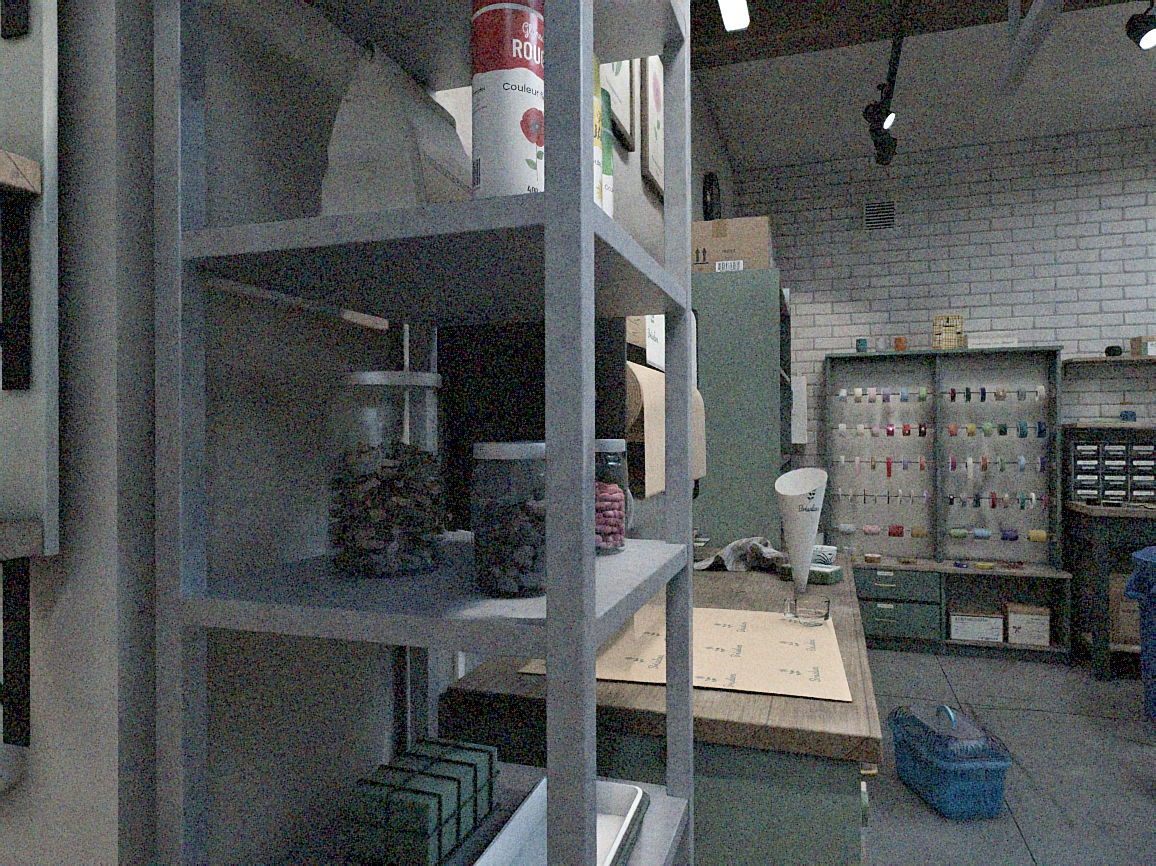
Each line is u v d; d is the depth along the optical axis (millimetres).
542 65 658
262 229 636
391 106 768
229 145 784
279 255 649
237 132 795
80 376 672
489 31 641
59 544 680
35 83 638
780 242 4927
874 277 4746
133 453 674
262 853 825
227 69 782
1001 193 4521
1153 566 3245
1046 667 4076
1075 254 4400
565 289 548
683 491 953
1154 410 4276
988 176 4542
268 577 748
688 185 962
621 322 1113
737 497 2486
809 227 4870
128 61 671
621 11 887
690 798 956
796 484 1862
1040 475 4427
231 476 785
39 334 636
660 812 918
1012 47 2411
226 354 779
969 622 4286
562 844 549
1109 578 3974
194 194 677
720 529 2503
